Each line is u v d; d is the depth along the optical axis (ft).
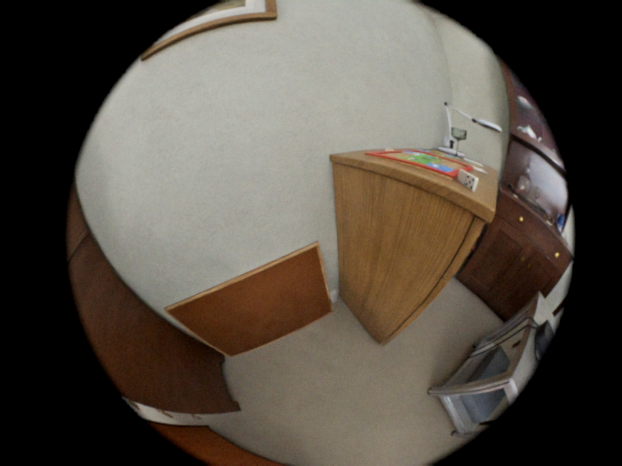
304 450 0.653
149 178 0.662
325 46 0.689
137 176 0.568
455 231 0.619
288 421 1.188
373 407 1.299
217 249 1.350
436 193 0.632
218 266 1.443
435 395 0.997
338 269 2.618
